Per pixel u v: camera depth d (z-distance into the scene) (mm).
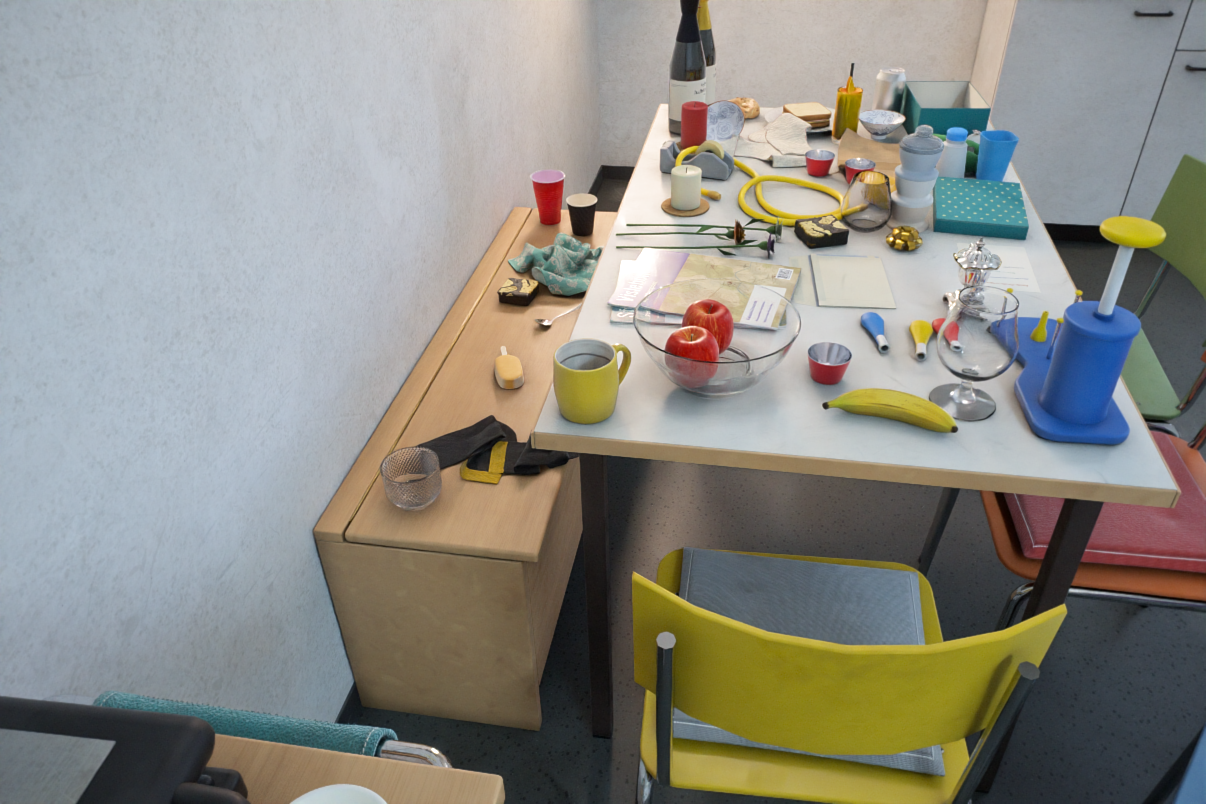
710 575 1335
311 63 1356
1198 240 1798
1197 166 1795
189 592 1161
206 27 1100
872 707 909
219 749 671
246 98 1196
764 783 1113
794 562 1353
